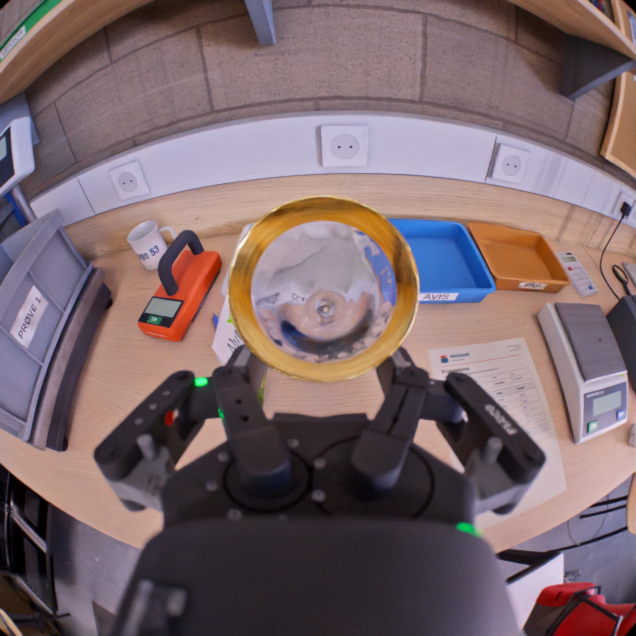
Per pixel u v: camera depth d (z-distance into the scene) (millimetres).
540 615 93
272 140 434
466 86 357
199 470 63
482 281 481
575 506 237
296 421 85
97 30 180
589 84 186
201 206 576
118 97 346
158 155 432
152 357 457
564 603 80
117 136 422
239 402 86
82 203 484
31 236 365
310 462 69
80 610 444
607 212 446
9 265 384
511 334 442
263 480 56
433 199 559
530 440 65
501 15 192
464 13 220
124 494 61
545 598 112
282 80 383
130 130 419
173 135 431
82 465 328
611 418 281
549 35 176
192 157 447
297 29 296
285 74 373
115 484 59
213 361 448
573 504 240
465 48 288
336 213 144
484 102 376
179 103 396
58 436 324
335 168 483
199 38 287
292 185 546
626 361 345
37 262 317
